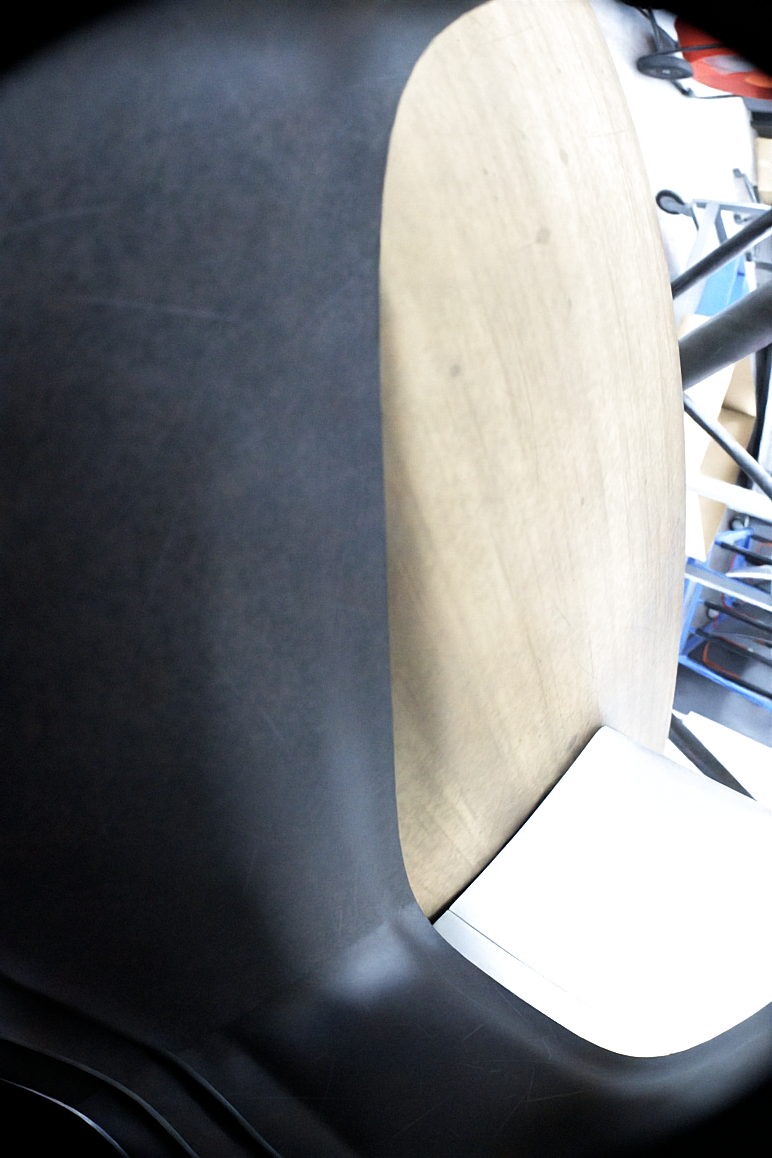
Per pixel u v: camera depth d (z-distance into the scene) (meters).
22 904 0.067
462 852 0.177
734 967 0.127
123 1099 0.086
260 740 0.092
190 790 0.084
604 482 0.156
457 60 0.073
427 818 0.151
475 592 0.128
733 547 2.254
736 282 1.462
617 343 0.139
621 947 0.151
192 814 0.086
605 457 0.152
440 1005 0.122
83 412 0.055
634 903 0.161
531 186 0.097
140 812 0.079
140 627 0.070
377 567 0.100
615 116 0.109
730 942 0.135
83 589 0.063
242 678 0.085
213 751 0.085
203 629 0.077
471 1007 0.121
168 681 0.076
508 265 0.101
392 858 0.139
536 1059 0.103
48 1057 0.078
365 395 0.085
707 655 2.925
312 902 0.118
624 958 0.147
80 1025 0.082
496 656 0.144
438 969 0.135
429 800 0.147
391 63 0.053
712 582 1.439
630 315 0.140
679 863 0.165
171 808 0.083
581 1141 0.068
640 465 0.171
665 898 0.158
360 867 0.127
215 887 0.096
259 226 0.058
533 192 0.098
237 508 0.074
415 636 0.118
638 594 0.206
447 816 0.158
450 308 0.095
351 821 0.118
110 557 0.064
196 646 0.077
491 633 0.139
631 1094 0.075
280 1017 0.112
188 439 0.066
